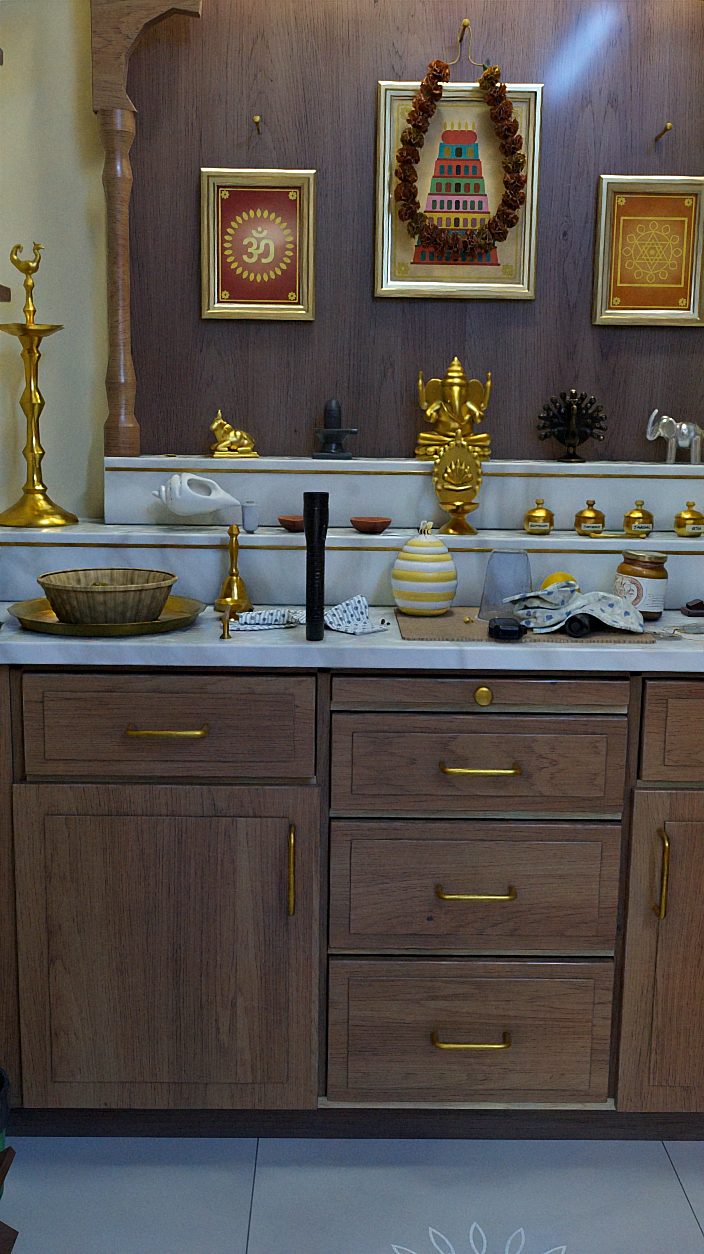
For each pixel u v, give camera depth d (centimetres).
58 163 209.6
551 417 211.5
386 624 180.6
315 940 173.0
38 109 208.1
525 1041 175.6
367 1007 174.4
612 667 165.3
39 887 171.2
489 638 168.8
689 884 171.8
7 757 169.4
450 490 202.9
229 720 167.0
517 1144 185.0
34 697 166.5
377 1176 176.9
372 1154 182.0
